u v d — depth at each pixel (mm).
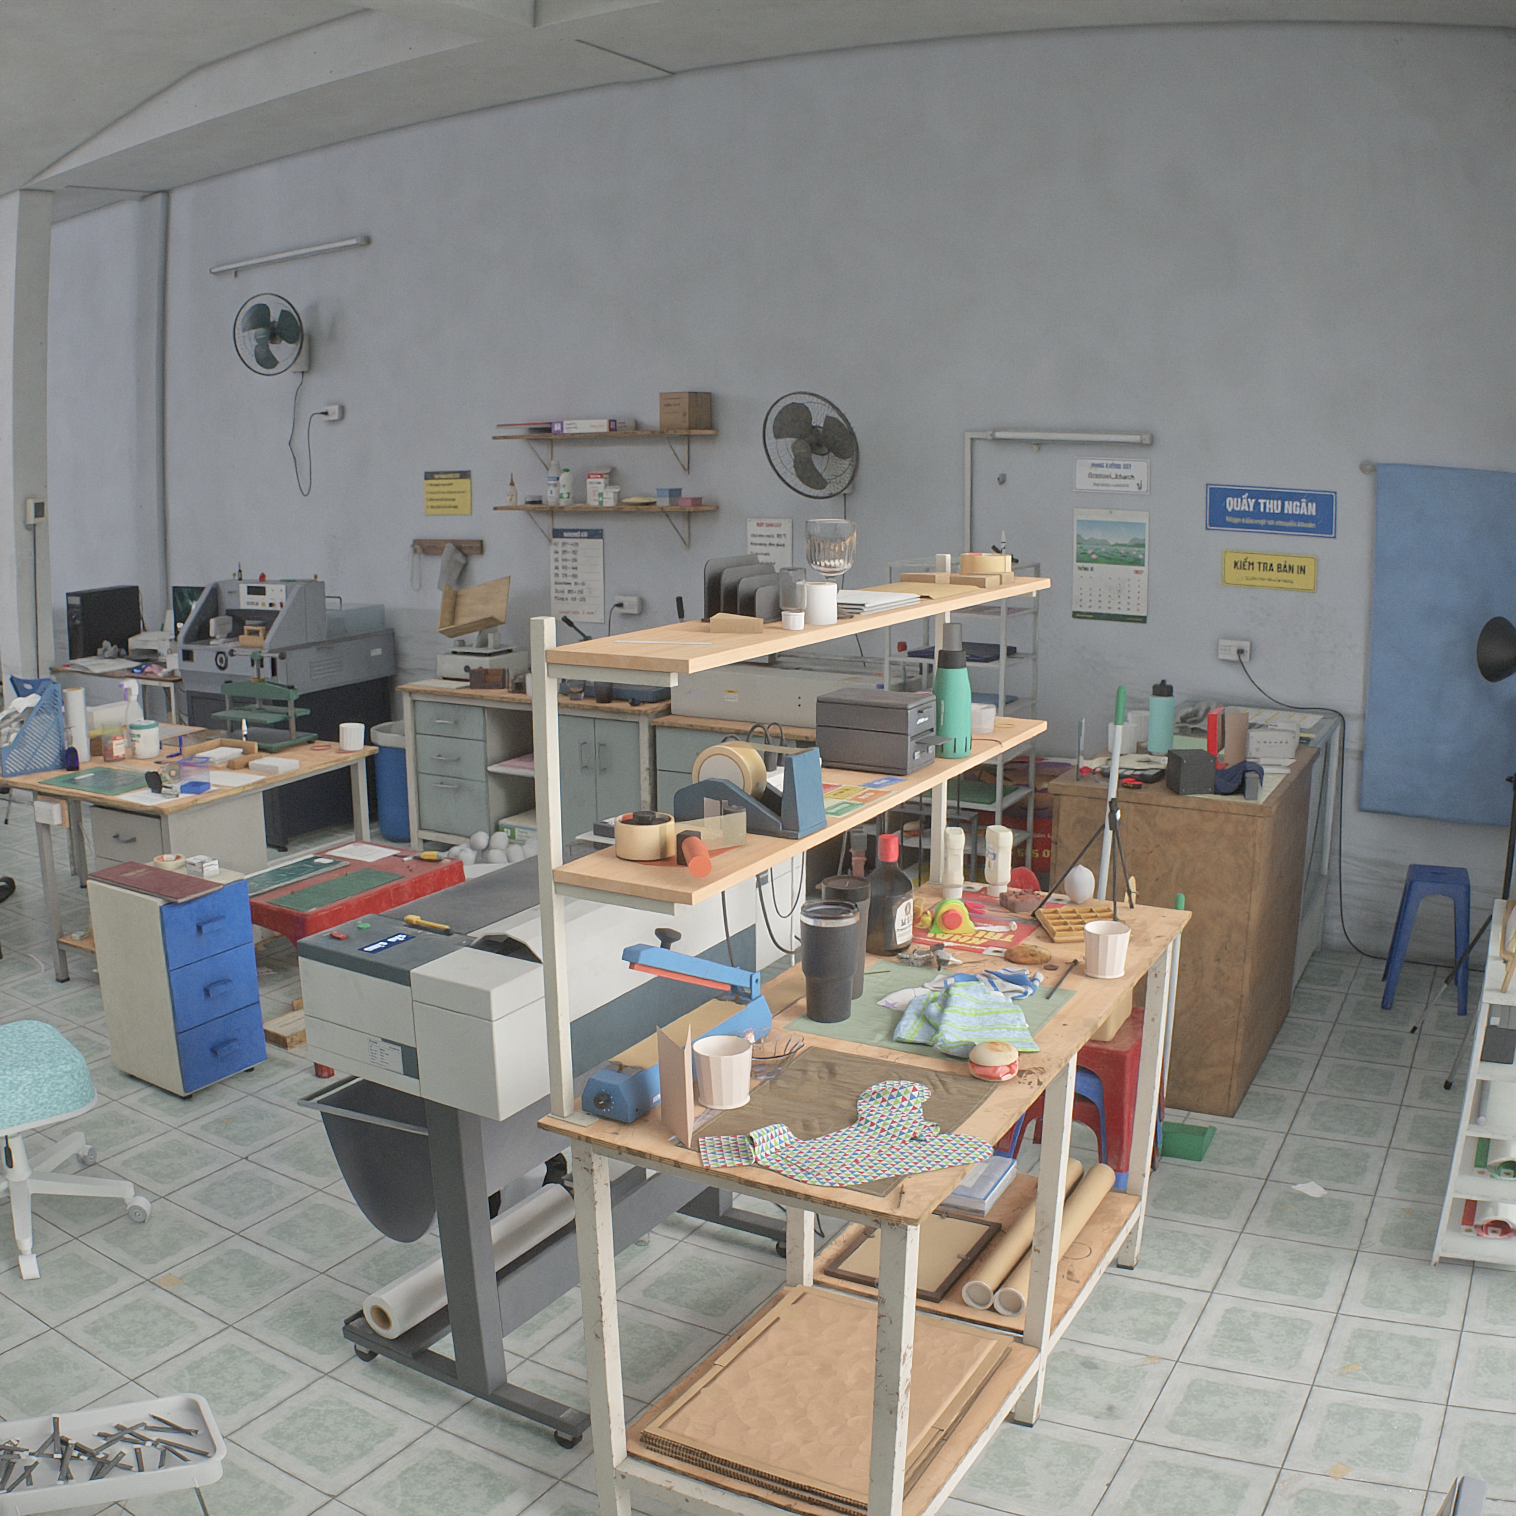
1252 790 3792
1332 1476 2333
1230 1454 2447
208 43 5691
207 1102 4010
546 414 6610
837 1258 2887
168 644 7649
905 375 5735
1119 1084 3339
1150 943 2850
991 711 3106
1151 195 5103
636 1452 2257
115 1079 4118
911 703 2565
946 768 2651
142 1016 4008
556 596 6749
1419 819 5036
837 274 5793
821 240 5797
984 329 5537
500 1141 2810
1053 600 5609
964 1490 2413
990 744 2865
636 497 6284
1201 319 5112
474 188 6596
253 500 7669
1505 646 4172
